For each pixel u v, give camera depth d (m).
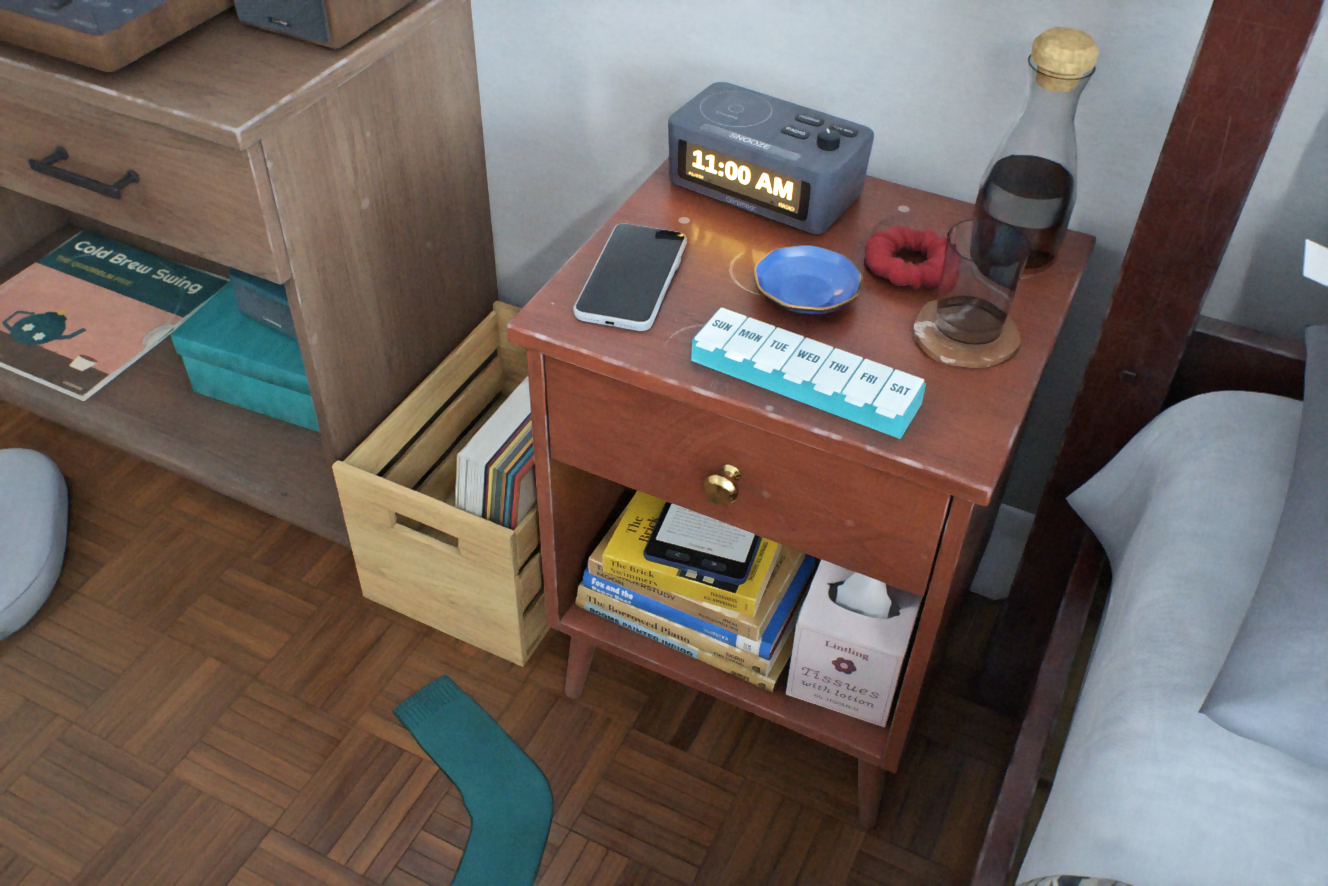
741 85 1.335
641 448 1.125
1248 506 0.940
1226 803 0.752
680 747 1.457
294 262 1.271
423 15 1.329
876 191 1.259
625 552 1.293
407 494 1.409
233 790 1.403
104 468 1.776
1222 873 0.719
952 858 1.361
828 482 1.041
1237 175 0.960
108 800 1.390
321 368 1.376
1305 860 0.726
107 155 1.261
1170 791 0.759
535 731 1.469
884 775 1.331
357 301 1.398
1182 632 0.854
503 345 1.719
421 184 1.439
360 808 1.390
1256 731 0.717
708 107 1.228
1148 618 0.880
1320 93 1.074
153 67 1.212
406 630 1.575
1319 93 1.074
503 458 1.355
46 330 1.845
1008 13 1.154
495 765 1.429
